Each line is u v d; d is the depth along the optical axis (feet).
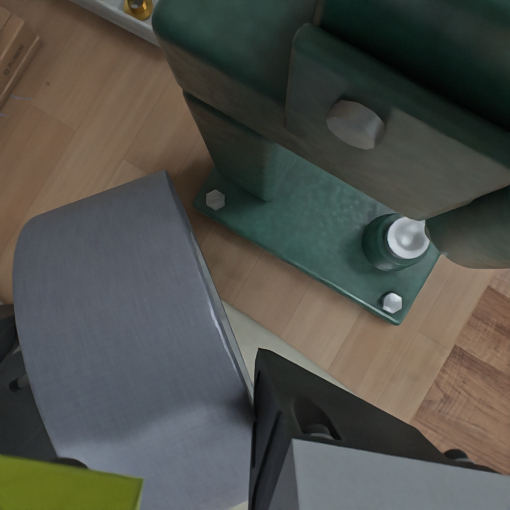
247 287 1.013
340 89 0.266
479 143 0.244
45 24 1.057
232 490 0.410
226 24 0.385
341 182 0.965
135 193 0.445
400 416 0.988
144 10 1.032
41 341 0.357
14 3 1.062
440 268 1.001
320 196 0.965
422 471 0.227
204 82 0.450
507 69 0.213
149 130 1.037
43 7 1.059
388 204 0.491
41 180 1.039
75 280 0.377
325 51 0.248
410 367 0.993
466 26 0.202
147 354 0.356
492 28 0.195
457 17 0.200
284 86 0.383
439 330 0.995
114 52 1.049
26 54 1.030
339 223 0.961
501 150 0.242
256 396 0.400
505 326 3.877
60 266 0.387
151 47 1.047
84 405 0.349
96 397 0.350
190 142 1.033
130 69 1.046
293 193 0.967
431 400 3.866
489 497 0.221
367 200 0.961
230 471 0.390
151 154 1.034
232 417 0.368
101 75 1.047
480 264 0.506
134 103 1.041
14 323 0.380
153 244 0.387
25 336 0.359
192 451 0.369
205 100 0.505
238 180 0.884
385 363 0.995
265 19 0.384
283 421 0.261
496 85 0.227
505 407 3.844
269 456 0.289
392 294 0.931
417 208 0.451
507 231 0.392
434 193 0.337
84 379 0.351
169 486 0.378
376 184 0.451
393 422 0.300
